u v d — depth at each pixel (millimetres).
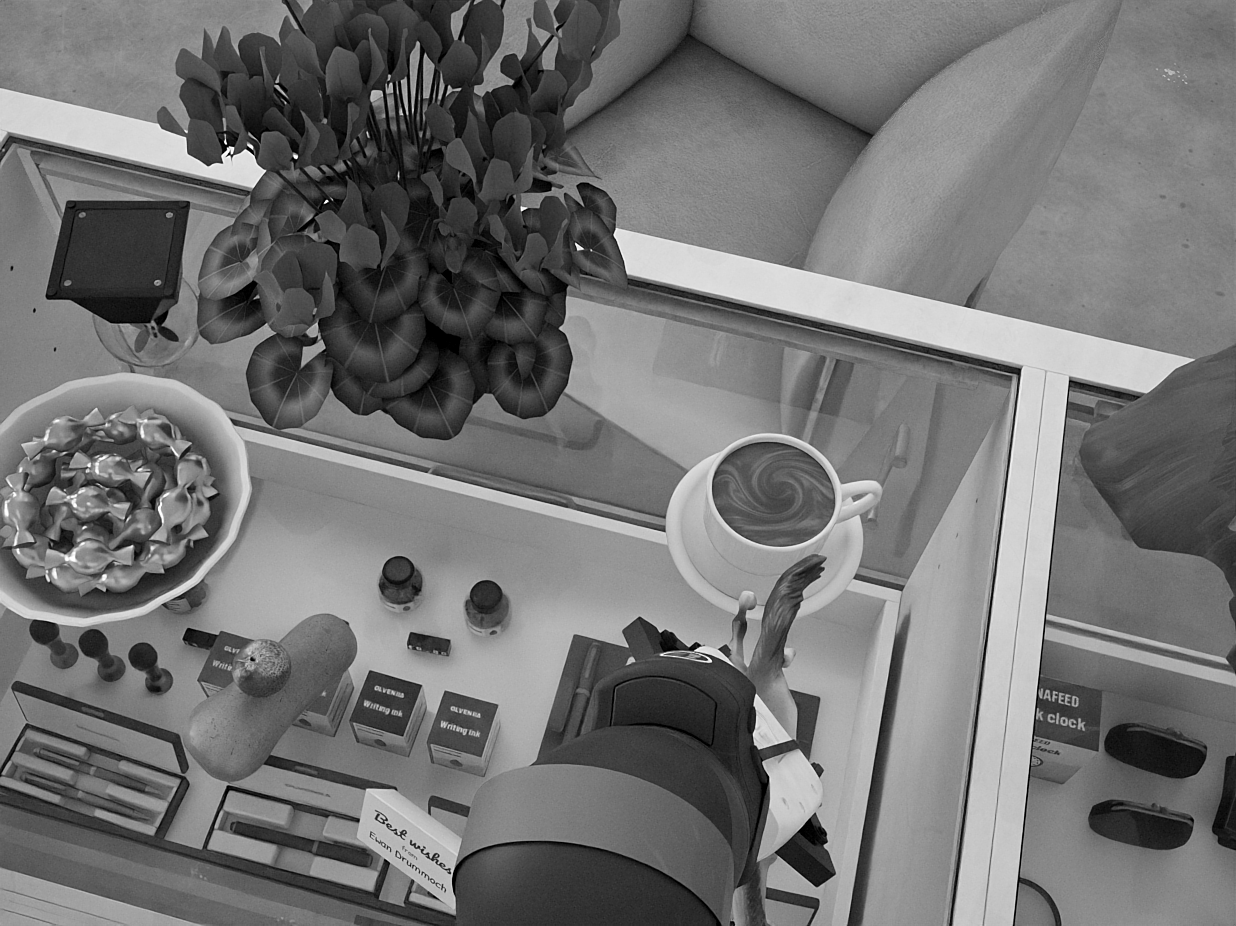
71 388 982
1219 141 2557
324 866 1274
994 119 1557
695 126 1841
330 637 914
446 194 828
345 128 789
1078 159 2519
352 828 1293
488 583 1391
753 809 557
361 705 1313
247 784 1296
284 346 910
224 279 925
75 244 979
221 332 933
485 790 475
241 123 743
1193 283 2380
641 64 1865
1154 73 2642
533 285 905
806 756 1346
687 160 1805
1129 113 2585
